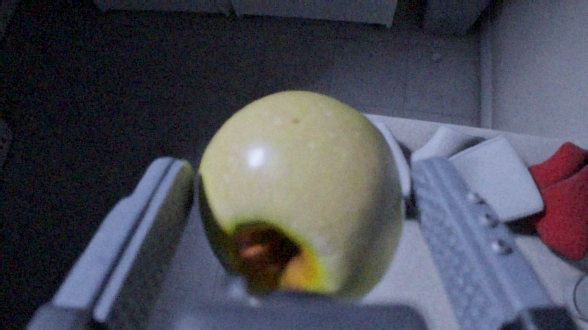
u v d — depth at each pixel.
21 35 1.723
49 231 1.391
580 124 0.717
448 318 0.350
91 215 1.389
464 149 0.361
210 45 1.551
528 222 0.366
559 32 0.831
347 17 1.433
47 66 1.636
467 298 0.070
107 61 1.596
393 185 0.100
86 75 1.588
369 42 1.466
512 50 1.113
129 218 0.081
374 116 0.421
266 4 1.438
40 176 1.468
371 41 1.466
